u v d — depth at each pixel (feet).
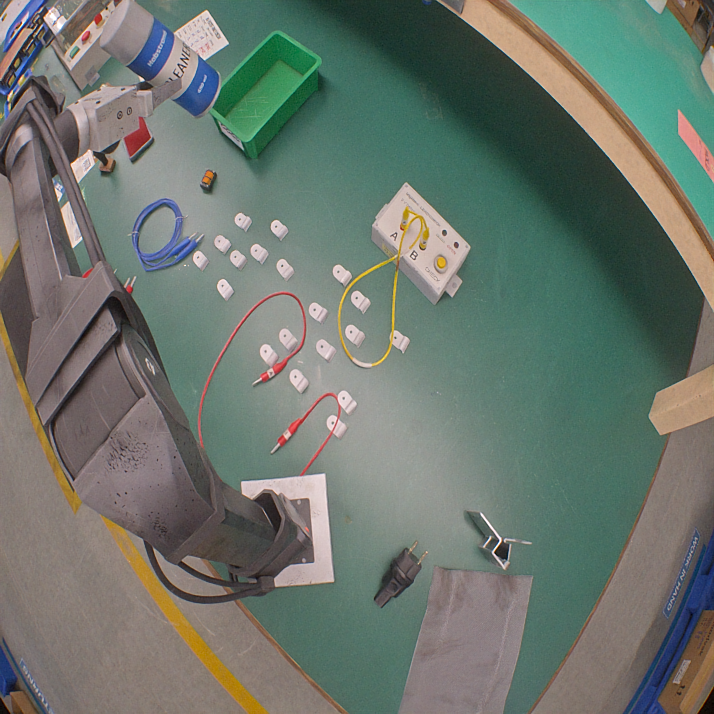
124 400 0.742
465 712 1.770
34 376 0.709
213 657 3.965
